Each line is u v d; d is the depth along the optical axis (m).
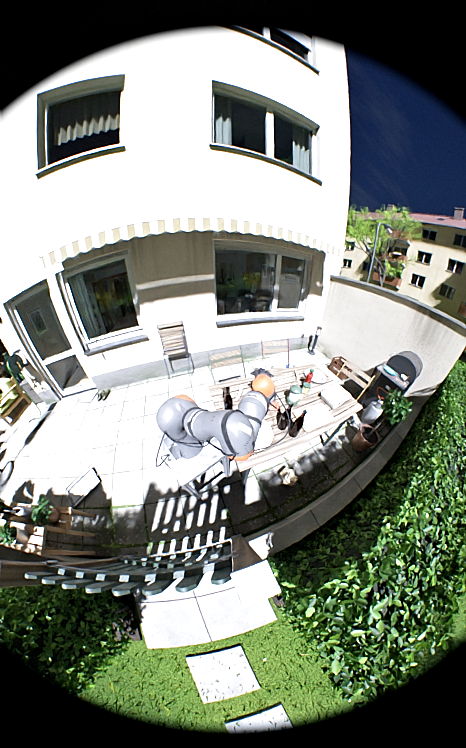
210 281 2.020
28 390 1.710
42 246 0.741
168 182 0.952
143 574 0.262
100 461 1.388
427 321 1.078
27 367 1.442
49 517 0.449
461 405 0.647
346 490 0.843
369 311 1.987
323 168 0.993
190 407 0.703
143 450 1.589
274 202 1.425
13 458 0.959
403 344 1.541
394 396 1.035
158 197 1.053
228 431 0.483
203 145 0.674
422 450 0.501
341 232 1.891
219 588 0.588
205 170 0.949
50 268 0.974
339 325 2.723
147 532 0.911
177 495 1.234
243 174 1.069
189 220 1.092
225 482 1.362
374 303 1.844
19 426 1.432
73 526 0.728
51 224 0.645
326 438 1.691
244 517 1.090
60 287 1.224
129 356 2.264
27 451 1.154
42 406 1.929
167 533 0.936
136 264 1.519
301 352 3.409
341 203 1.469
